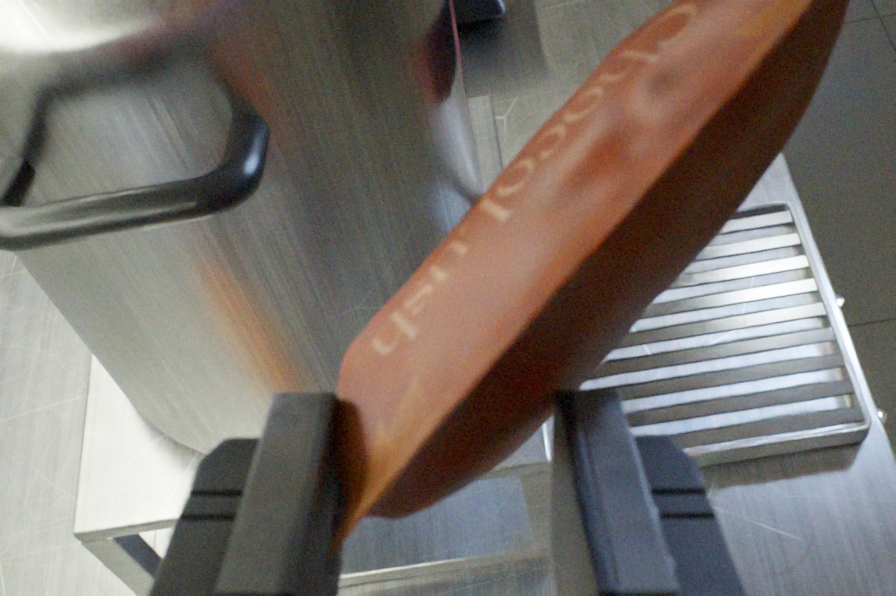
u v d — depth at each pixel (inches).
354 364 4.95
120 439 19.75
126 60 11.35
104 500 19.09
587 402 4.63
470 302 4.42
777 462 22.06
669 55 4.55
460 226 5.01
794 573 20.76
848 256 64.59
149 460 19.41
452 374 4.19
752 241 24.37
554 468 4.90
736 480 21.97
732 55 4.28
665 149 4.09
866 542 20.89
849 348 23.26
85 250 14.03
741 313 23.95
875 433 22.10
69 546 23.33
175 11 11.18
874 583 20.44
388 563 21.57
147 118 12.02
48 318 26.93
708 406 22.26
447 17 15.28
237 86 12.10
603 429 4.43
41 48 11.20
